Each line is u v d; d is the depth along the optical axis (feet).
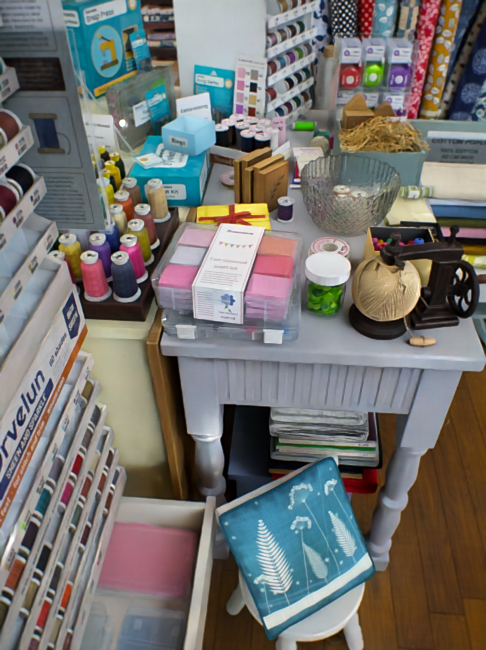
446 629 3.896
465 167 4.838
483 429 5.283
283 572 2.926
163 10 6.951
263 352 2.626
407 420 2.981
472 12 5.188
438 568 4.245
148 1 6.840
